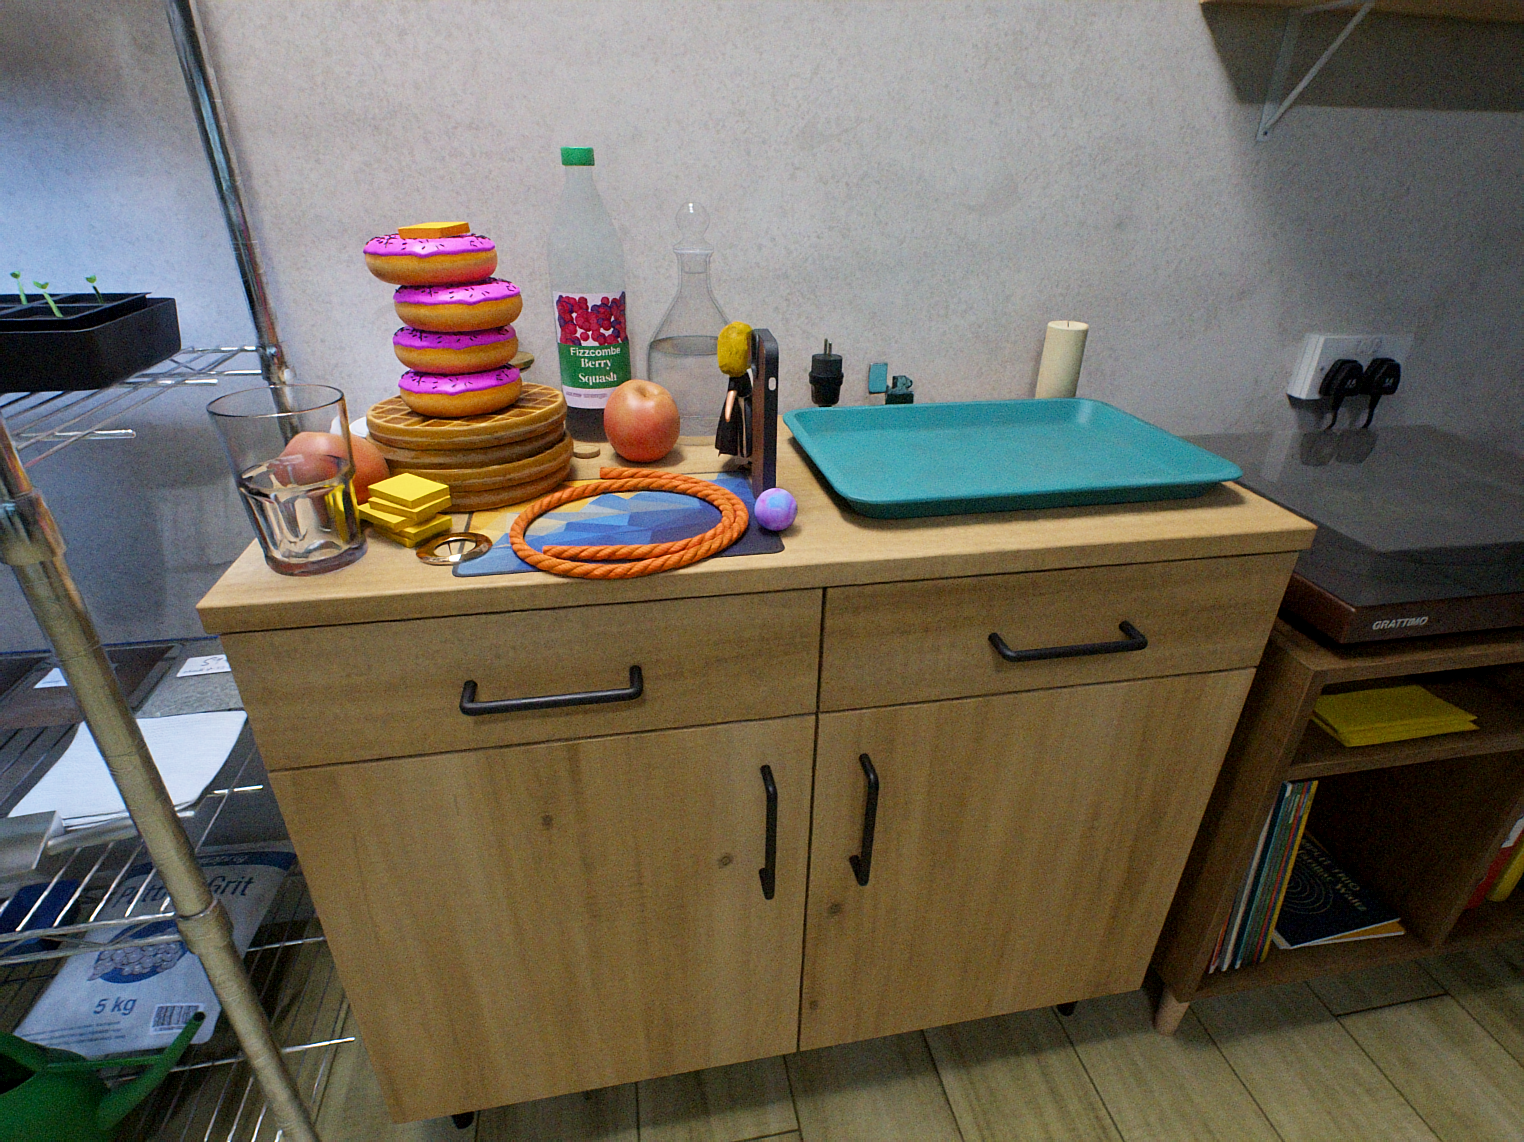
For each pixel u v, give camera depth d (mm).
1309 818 1224
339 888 694
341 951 729
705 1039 892
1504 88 994
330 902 700
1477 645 806
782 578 631
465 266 646
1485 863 979
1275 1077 1035
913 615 677
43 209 772
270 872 1069
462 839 695
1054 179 941
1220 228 1008
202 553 952
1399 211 1044
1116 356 1062
